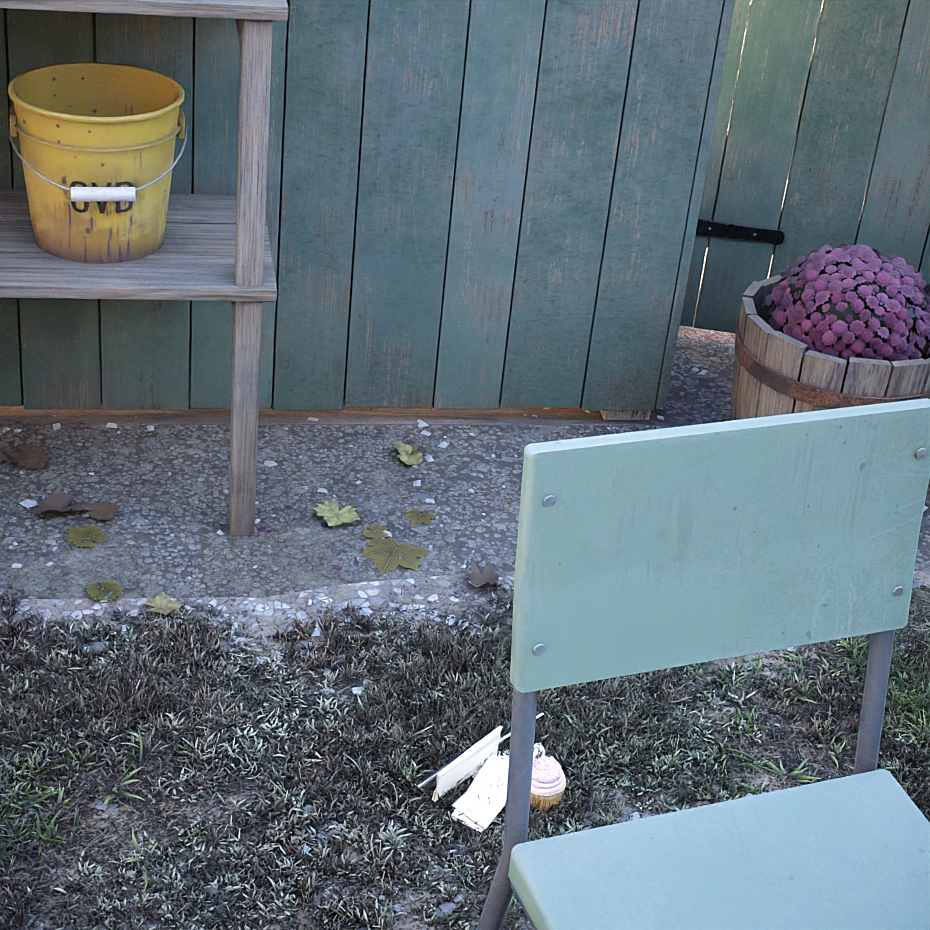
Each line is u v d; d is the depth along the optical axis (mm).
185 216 2720
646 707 2448
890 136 3266
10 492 2784
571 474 1413
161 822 2156
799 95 3248
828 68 3216
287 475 2911
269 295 2518
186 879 2070
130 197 2442
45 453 2880
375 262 2924
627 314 3057
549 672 1485
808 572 1556
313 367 3009
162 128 2473
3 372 2918
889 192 3321
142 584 2598
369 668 2459
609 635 1496
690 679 2517
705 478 1468
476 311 3005
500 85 2798
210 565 2658
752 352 2866
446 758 2306
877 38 3178
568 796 2265
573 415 3190
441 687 2433
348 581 2658
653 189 2939
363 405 3065
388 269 2935
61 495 2754
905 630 2685
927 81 3206
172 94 2565
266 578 2642
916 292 2807
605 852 1543
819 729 2428
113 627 2493
